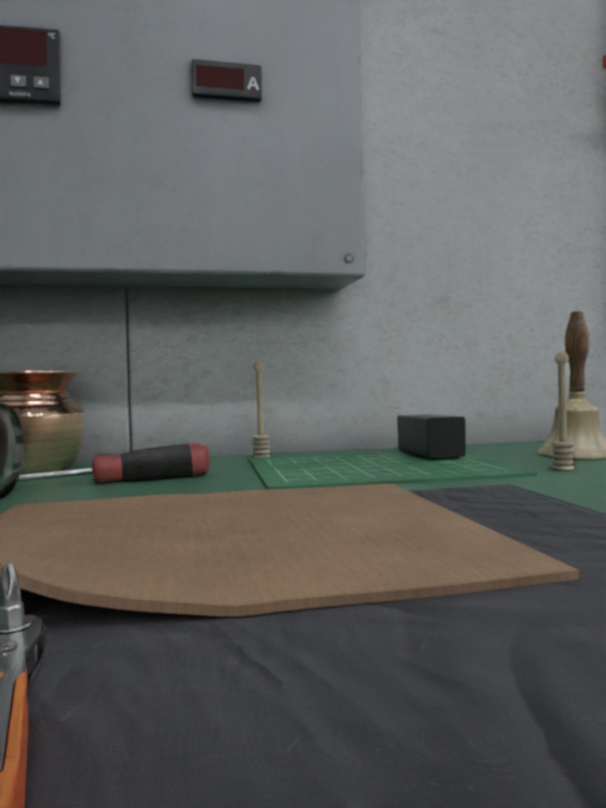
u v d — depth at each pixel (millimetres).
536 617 200
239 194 583
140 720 142
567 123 766
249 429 684
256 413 685
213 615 203
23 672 141
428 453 576
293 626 198
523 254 757
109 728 139
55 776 121
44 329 629
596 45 773
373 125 705
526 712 143
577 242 775
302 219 598
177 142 567
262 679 162
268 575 237
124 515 350
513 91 746
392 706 147
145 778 121
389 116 709
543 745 129
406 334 724
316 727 139
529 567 241
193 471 512
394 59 708
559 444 516
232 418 679
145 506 373
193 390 668
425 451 582
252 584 227
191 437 669
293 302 690
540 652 174
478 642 182
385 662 171
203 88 562
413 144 718
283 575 236
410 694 153
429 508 356
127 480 498
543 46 754
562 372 518
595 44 773
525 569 239
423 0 714
